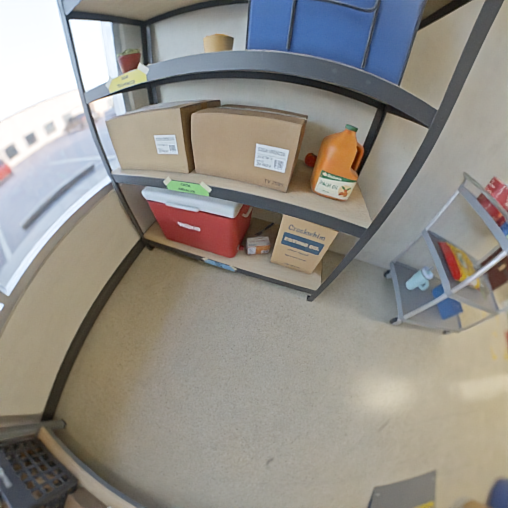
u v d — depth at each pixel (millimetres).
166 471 370
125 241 923
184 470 392
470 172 397
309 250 780
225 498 313
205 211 702
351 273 1121
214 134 454
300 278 909
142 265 1036
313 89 505
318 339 843
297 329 874
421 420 472
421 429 433
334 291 1027
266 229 1113
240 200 562
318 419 587
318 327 884
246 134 430
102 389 555
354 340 837
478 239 586
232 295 972
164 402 594
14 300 290
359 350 800
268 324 884
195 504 270
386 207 398
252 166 509
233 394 660
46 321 440
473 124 245
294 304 963
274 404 639
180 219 794
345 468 396
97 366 621
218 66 249
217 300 946
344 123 576
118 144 525
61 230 503
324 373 731
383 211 411
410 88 322
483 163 317
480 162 327
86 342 681
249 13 155
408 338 825
